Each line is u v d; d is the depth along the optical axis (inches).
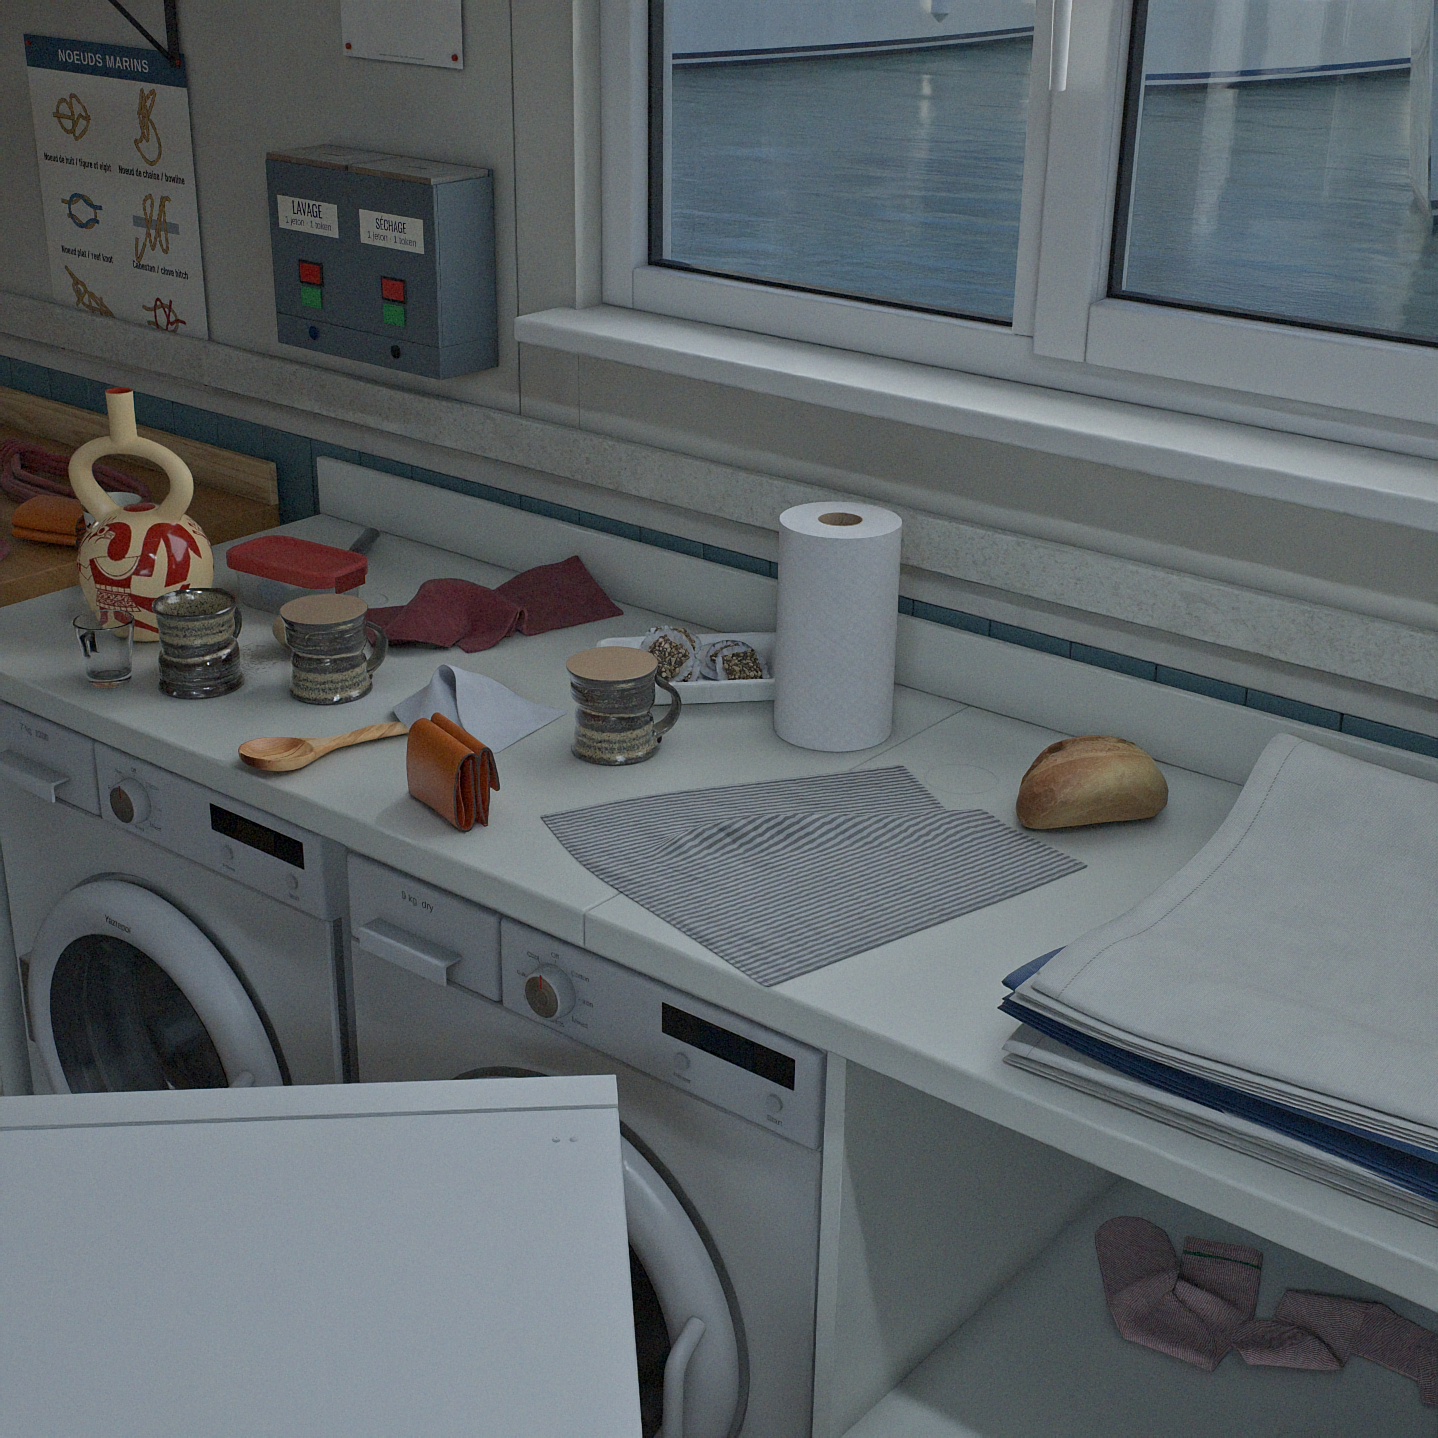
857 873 75.44
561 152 97.27
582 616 99.05
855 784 82.46
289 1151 64.20
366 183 100.06
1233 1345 79.33
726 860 76.20
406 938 82.25
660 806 80.37
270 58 107.73
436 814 79.55
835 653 83.73
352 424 111.91
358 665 89.51
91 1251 59.66
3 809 100.64
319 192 102.31
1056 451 81.46
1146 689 84.30
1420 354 75.66
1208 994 62.29
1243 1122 59.53
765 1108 72.87
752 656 91.48
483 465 106.50
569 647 95.90
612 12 94.98
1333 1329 80.32
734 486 95.48
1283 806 72.73
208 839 90.10
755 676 91.02
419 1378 54.96
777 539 95.74
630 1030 76.15
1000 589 88.85
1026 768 84.21
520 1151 64.34
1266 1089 58.43
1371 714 79.87
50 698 90.22
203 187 114.10
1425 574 77.10
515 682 91.90
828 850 77.06
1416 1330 80.59
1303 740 75.07
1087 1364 78.72
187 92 112.58
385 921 83.50
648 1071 76.20
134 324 120.77
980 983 68.46
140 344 120.33
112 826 95.00
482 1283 58.53
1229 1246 85.10
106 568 93.32
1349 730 80.70
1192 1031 60.50
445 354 100.66
